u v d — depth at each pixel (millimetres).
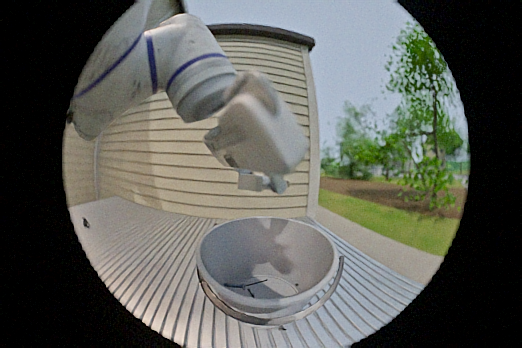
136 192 752
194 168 904
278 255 310
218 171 939
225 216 922
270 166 102
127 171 742
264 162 105
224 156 188
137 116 783
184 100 103
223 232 267
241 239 304
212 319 93
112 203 400
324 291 204
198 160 910
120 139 716
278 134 83
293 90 1089
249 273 293
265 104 82
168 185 843
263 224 334
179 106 109
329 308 126
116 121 692
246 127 91
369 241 1230
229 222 289
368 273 207
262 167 114
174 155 873
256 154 107
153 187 813
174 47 72
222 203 926
